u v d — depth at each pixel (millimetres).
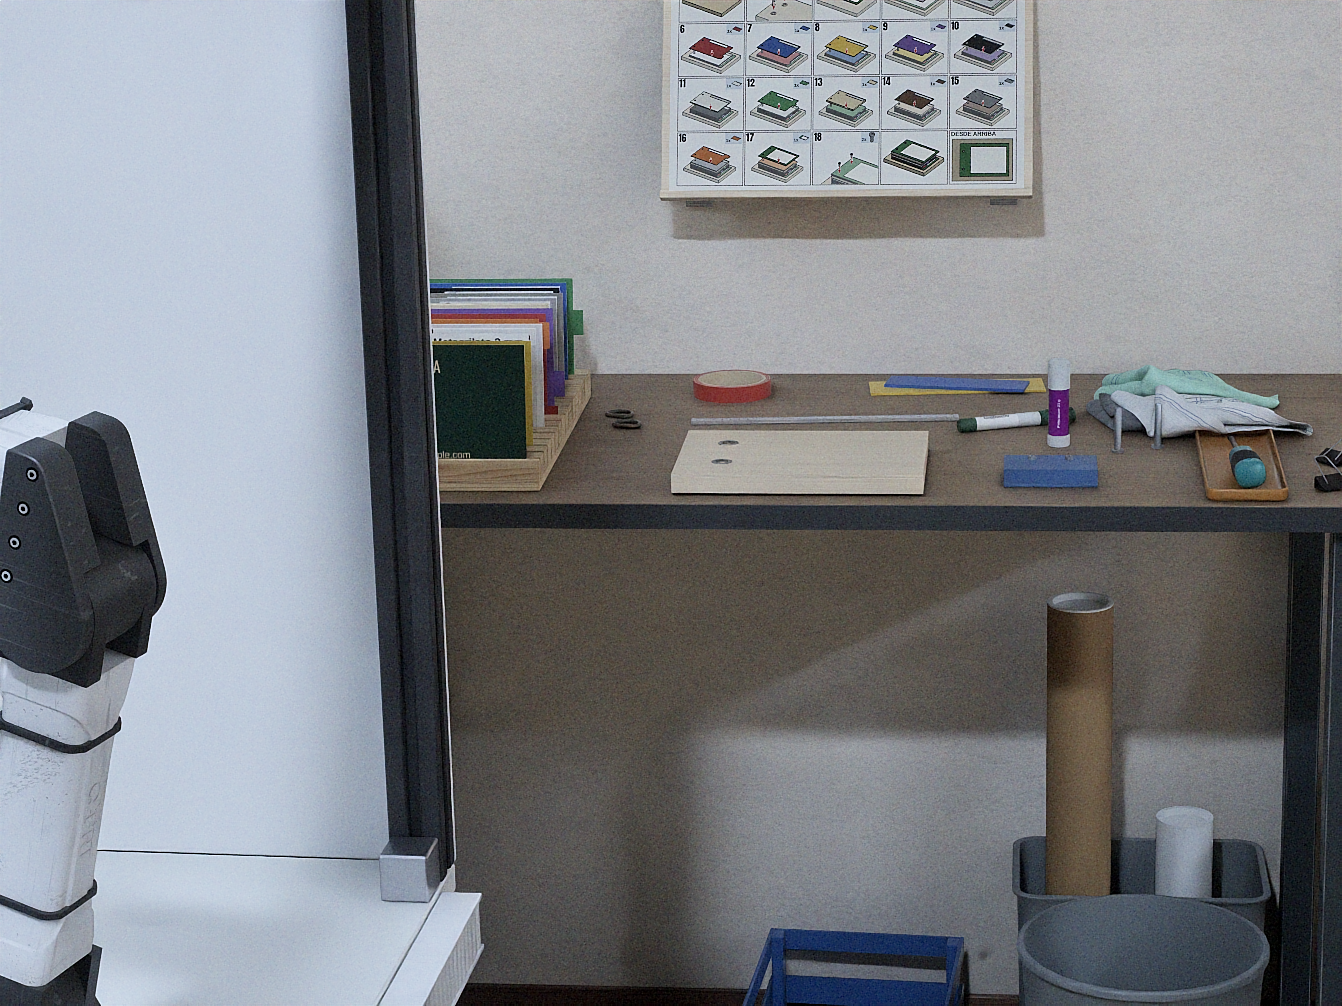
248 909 2337
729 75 3831
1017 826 4123
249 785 2424
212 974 2228
